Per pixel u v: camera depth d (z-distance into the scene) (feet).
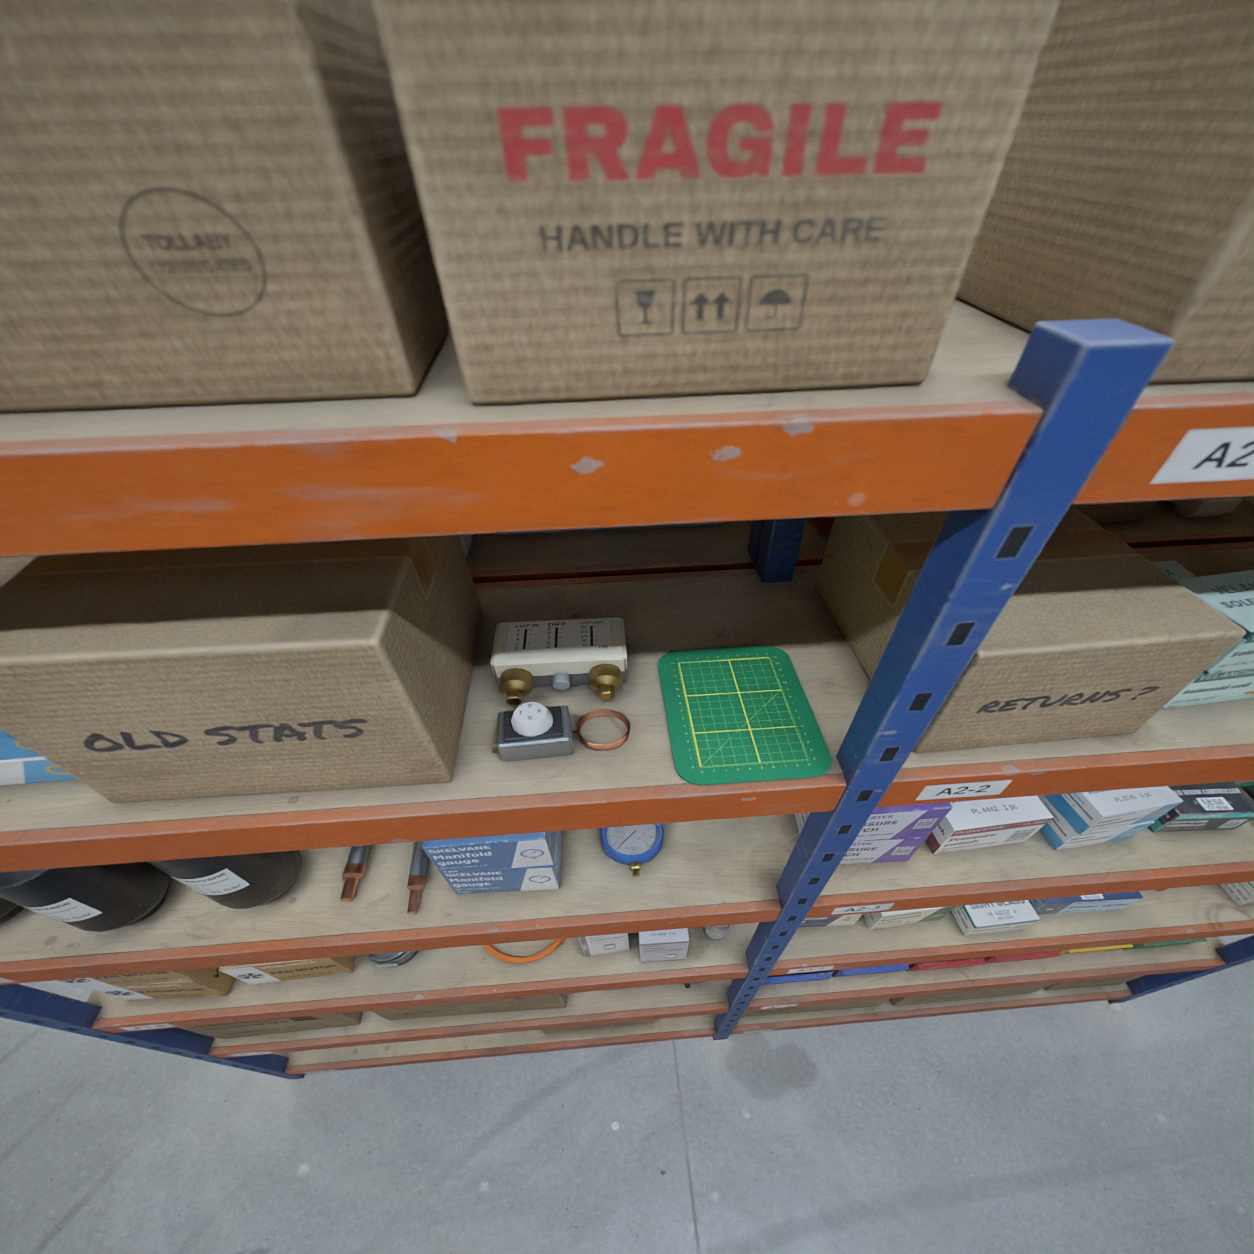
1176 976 4.750
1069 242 1.002
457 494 0.858
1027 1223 4.380
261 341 0.816
